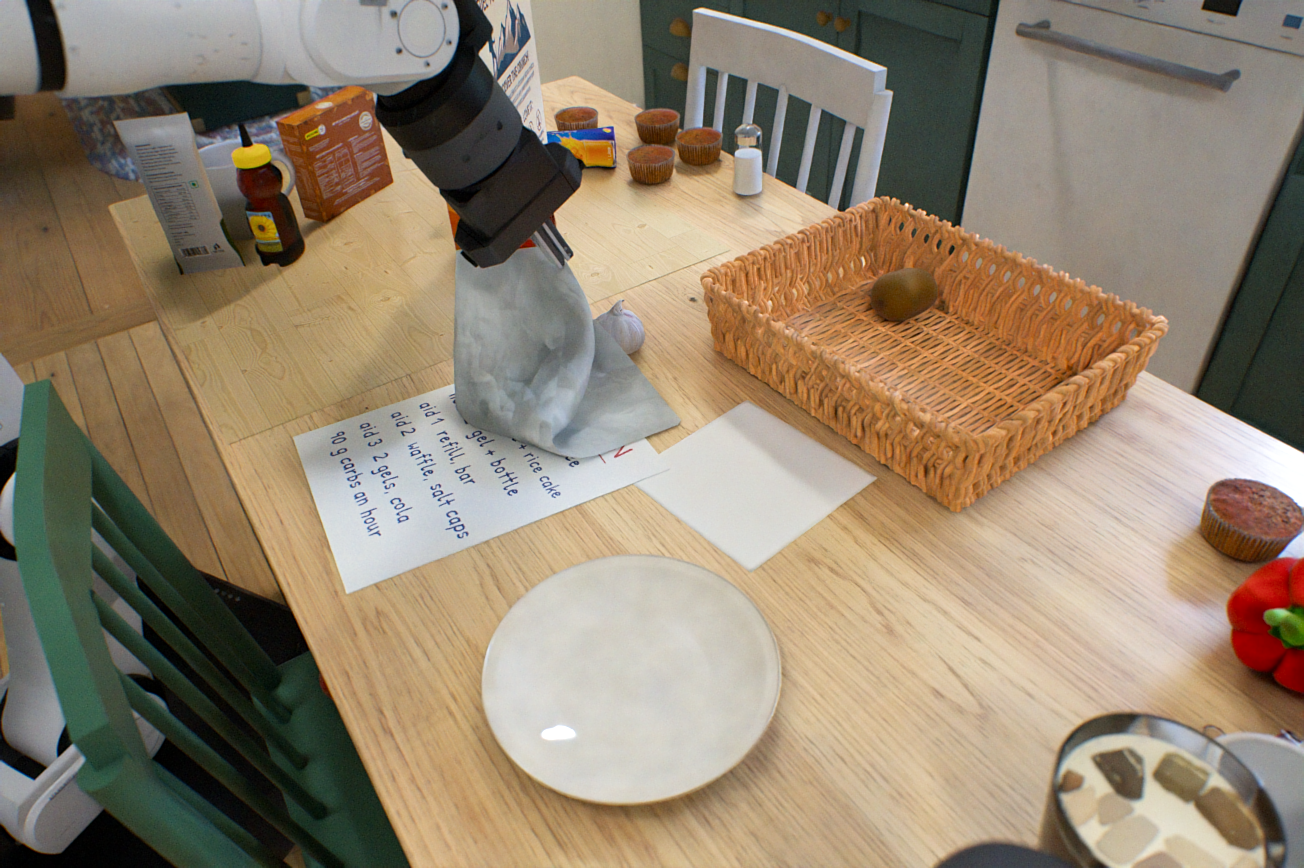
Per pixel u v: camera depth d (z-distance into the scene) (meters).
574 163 0.772
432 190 1.252
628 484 0.784
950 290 0.950
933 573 0.692
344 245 1.146
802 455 0.801
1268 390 1.640
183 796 0.599
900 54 2.047
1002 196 1.954
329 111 1.150
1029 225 1.925
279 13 0.553
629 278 1.043
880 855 0.534
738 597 0.662
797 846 0.541
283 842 1.280
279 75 0.575
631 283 1.035
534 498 0.778
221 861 0.565
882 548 0.714
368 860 0.854
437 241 1.139
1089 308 0.832
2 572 1.095
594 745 0.592
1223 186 1.561
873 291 0.927
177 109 3.568
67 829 1.106
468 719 0.620
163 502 1.939
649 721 0.604
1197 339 1.708
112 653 1.159
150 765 0.539
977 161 1.974
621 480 0.788
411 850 0.552
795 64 1.271
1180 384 1.773
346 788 0.911
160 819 0.519
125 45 0.510
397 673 0.652
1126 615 0.652
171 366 2.329
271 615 1.432
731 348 0.894
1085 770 0.421
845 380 0.764
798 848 0.540
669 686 0.623
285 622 1.420
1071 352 0.853
